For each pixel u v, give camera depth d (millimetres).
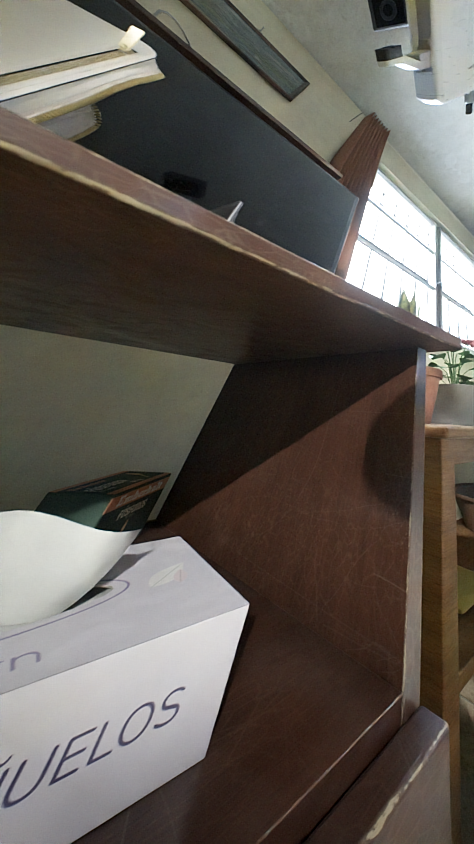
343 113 1325
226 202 355
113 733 106
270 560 238
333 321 229
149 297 203
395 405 263
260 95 898
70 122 239
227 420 398
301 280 162
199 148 353
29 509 316
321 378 343
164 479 330
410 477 217
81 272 170
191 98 371
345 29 1191
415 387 264
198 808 103
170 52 372
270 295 185
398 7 308
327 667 164
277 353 374
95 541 149
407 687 154
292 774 114
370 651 169
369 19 1156
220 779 111
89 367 391
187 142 343
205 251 137
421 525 206
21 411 335
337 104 1310
